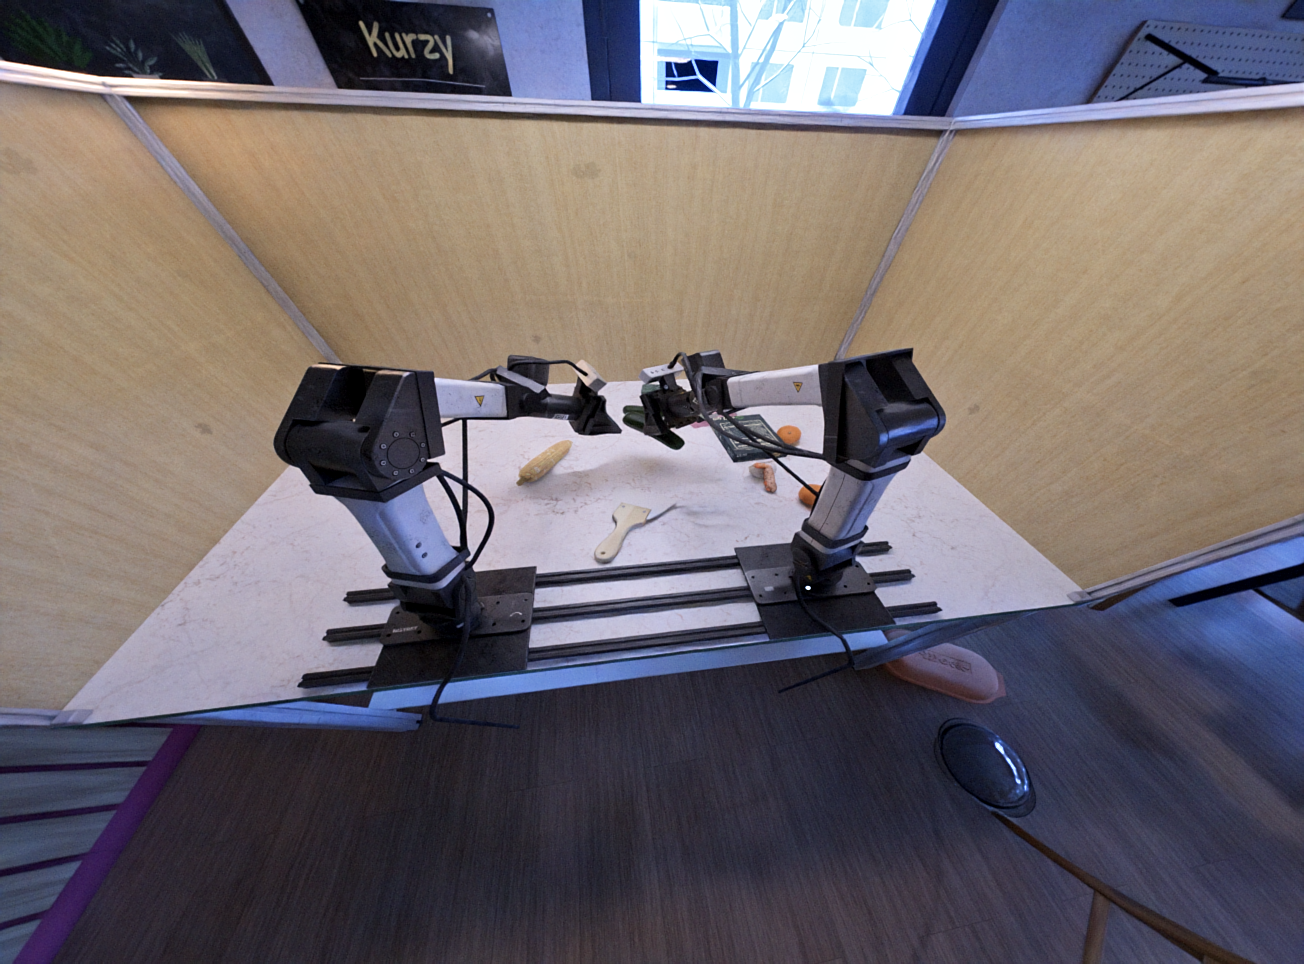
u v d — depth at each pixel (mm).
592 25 916
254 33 841
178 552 628
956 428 857
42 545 482
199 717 580
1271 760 1127
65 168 548
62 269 532
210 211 733
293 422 318
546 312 999
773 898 894
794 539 550
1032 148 649
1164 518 545
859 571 635
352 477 352
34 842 793
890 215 905
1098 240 579
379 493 332
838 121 737
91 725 483
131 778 953
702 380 623
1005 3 962
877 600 603
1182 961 836
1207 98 452
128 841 940
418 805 1006
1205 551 497
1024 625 1442
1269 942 860
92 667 513
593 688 1237
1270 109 423
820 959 827
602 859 937
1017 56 1044
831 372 353
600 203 814
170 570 614
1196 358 498
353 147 696
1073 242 609
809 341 1180
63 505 505
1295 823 1019
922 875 928
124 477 571
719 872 924
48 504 492
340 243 816
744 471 882
